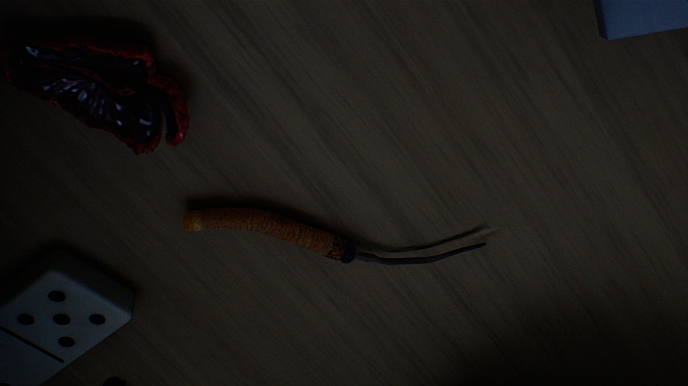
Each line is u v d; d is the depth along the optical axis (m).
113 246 0.362
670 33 0.321
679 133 0.341
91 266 0.365
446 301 0.377
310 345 0.388
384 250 0.365
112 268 0.367
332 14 0.316
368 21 0.318
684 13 0.296
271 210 0.355
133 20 0.317
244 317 0.380
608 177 0.349
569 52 0.324
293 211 0.355
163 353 0.389
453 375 0.397
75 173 0.346
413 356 0.391
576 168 0.347
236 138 0.339
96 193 0.350
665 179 0.350
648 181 0.351
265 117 0.335
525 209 0.356
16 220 0.355
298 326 0.383
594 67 0.327
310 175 0.347
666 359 0.394
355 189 0.351
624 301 0.378
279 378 0.396
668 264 0.370
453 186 0.351
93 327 0.369
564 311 0.381
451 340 0.387
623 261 0.369
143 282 0.371
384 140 0.340
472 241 0.363
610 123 0.338
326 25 0.318
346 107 0.334
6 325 0.368
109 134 0.338
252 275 0.370
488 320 0.382
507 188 0.351
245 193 0.351
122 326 0.370
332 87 0.330
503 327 0.384
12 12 0.315
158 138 0.328
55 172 0.345
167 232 0.359
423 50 0.323
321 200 0.353
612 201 0.355
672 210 0.357
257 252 0.364
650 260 0.369
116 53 0.313
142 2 0.313
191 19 0.317
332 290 0.374
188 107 0.333
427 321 0.382
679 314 0.382
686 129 0.340
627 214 0.358
